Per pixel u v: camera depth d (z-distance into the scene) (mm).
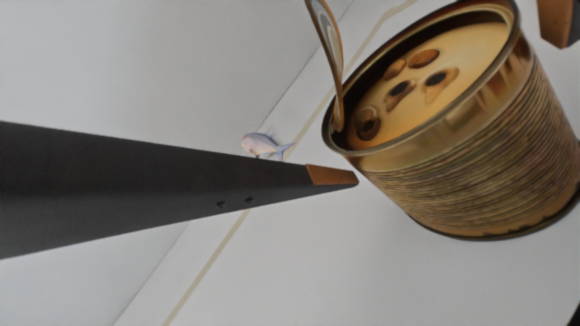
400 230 127
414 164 73
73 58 480
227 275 259
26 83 465
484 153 67
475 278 91
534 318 74
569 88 105
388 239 129
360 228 150
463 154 68
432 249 108
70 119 496
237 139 619
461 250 100
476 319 84
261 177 70
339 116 86
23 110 471
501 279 85
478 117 62
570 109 100
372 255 131
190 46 544
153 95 537
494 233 90
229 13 558
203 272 321
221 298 238
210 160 62
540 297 76
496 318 81
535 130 67
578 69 106
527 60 62
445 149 67
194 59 551
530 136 67
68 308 561
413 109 86
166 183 51
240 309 201
